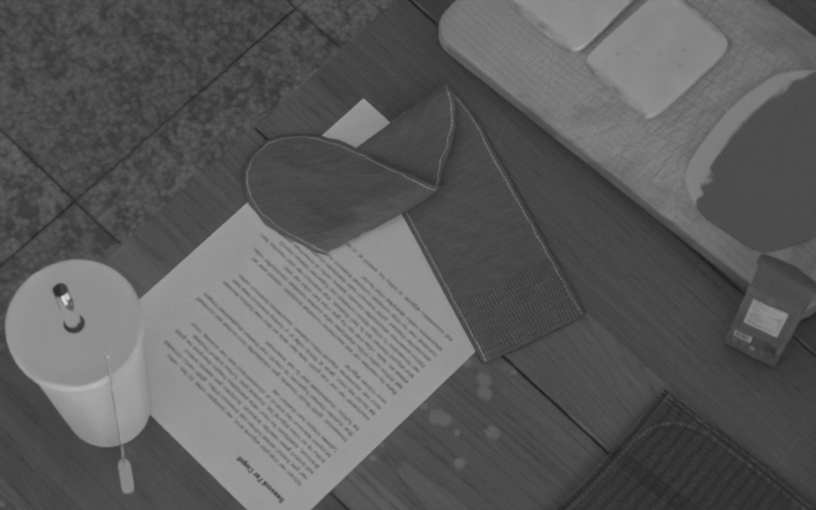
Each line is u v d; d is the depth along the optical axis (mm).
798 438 1365
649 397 1374
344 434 1363
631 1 1453
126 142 2259
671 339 1388
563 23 1443
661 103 1423
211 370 1377
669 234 1414
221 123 2267
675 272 1405
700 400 1374
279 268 1403
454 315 1392
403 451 1360
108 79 2285
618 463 1355
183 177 2245
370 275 1401
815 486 1354
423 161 1422
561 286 1398
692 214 1402
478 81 1452
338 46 2302
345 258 1405
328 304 1394
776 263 1283
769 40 1447
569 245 1411
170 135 2262
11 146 2256
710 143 1417
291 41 2302
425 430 1365
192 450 1359
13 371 1377
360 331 1388
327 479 1353
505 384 1376
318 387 1374
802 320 1394
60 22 2308
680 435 1362
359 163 1419
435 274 1400
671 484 1351
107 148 2256
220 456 1357
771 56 1443
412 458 1359
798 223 1397
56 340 1226
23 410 1368
